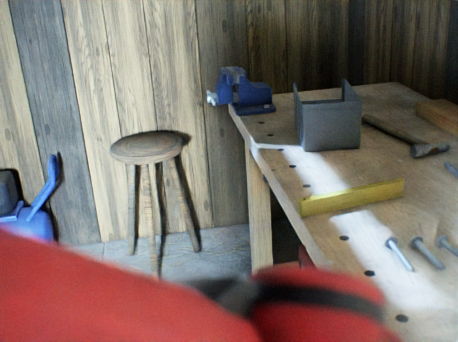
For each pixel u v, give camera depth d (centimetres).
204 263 264.0
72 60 253.9
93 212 282.1
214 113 272.8
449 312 81.4
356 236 103.2
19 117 259.2
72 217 281.3
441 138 146.8
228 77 172.5
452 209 110.4
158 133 255.9
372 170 130.5
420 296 85.4
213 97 179.9
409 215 109.2
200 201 289.1
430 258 93.3
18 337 18.6
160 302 23.6
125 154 233.3
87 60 254.9
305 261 184.2
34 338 19.0
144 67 260.0
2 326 18.3
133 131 270.3
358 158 137.9
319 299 27.1
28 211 253.3
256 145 151.4
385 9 205.8
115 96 263.6
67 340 19.8
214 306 26.5
